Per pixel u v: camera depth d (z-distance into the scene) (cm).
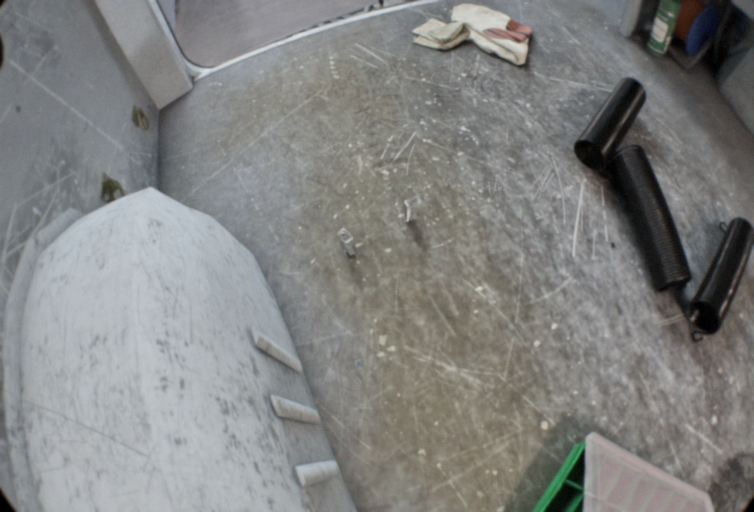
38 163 37.2
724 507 35.9
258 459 30.0
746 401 44.2
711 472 40.3
